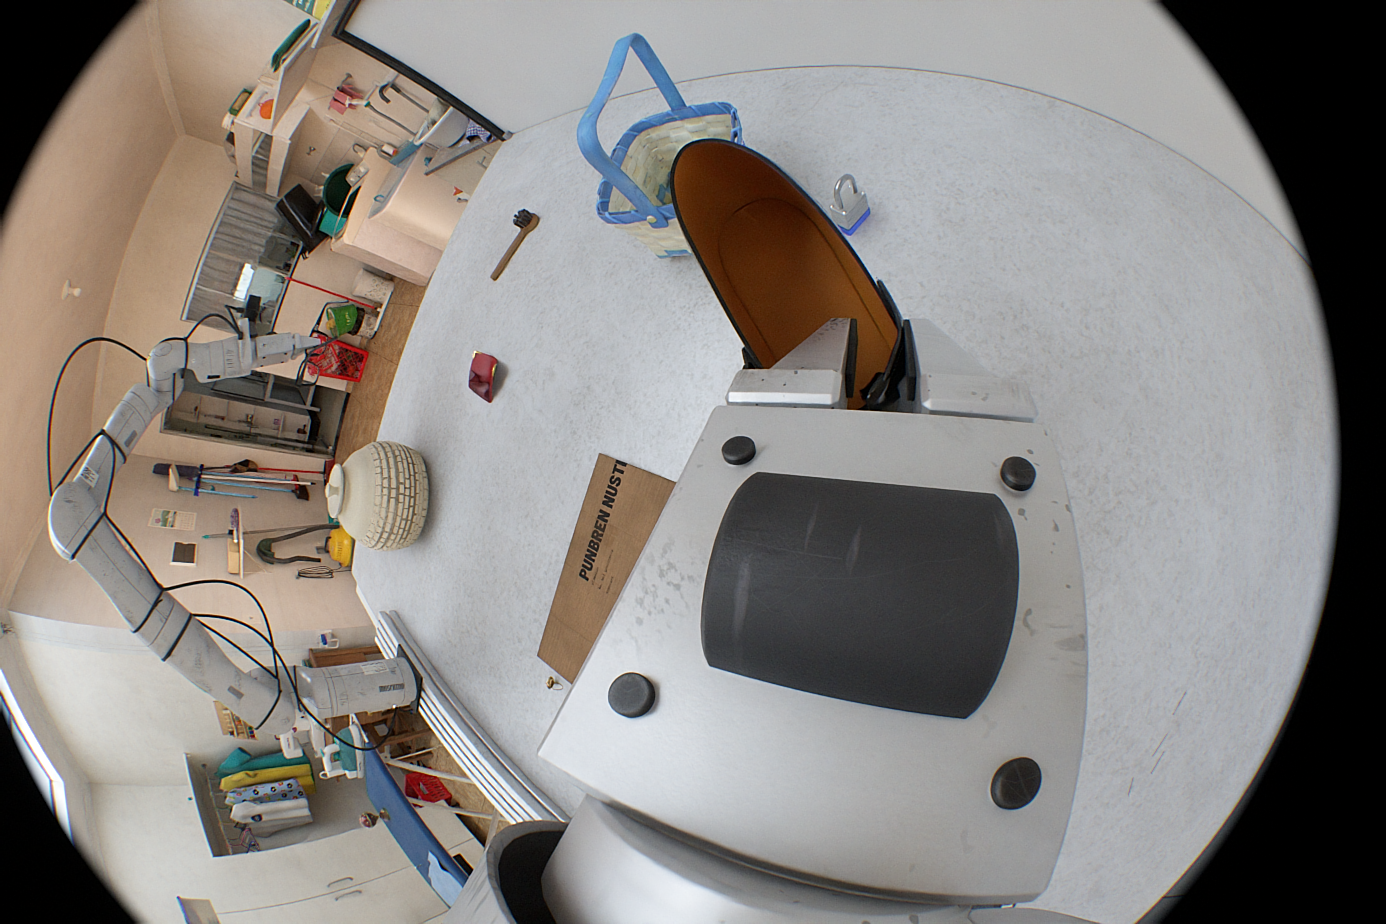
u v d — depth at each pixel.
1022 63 0.183
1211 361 0.119
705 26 0.377
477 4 0.361
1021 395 0.058
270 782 1.322
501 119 0.753
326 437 4.103
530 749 0.504
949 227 0.300
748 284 0.177
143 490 1.582
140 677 0.785
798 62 0.395
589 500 0.491
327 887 0.859
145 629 0.217
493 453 0.613
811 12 0.289
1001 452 0.050
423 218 1.776
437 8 0.359
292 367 3.064
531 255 0.643
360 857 1.181
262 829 1.035
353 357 3.452
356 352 3.444
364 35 0.397
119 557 0.203
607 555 0.466
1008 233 0.264
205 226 1.767
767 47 0.386
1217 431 0.117
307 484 3.424
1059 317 0.237
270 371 2.879
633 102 0.580
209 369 0.408
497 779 0.483
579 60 0.514
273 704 0.373
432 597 0.675
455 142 1.134
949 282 0.301
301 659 1.735
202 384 3.214
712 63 0.458
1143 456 0.181
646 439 0.463
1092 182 0.192
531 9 0.382
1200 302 0.120
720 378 0.423
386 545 0.650
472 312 0.719
